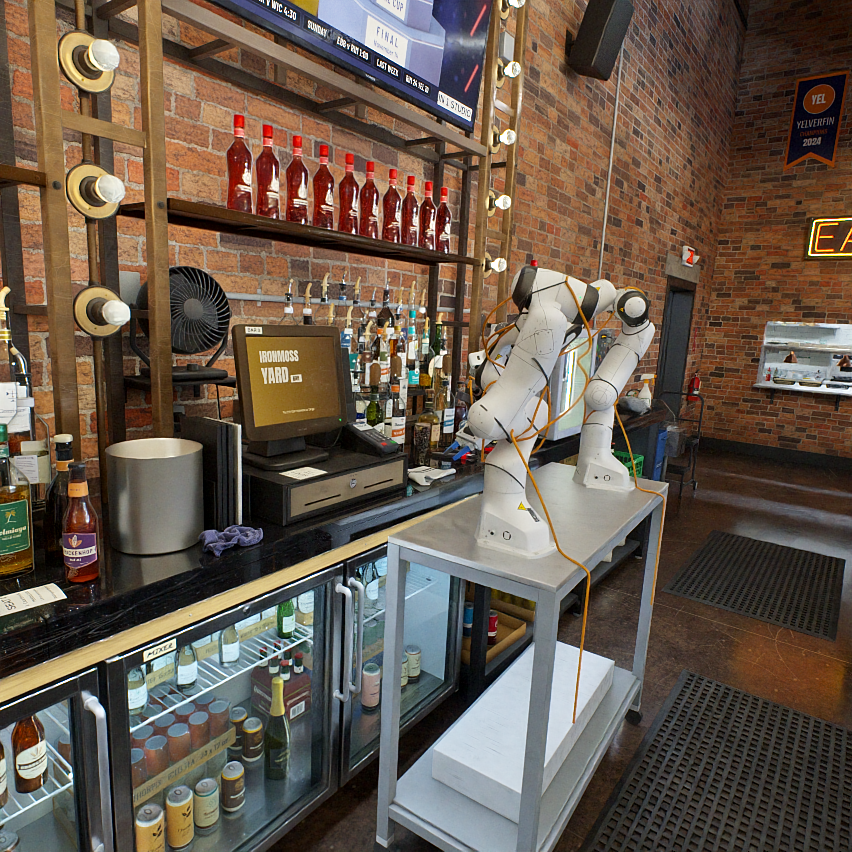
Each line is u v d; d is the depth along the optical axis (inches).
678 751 91.05
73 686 45.09
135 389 74.63
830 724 98.58
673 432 203.98
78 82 54.62
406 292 114.23
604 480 85.56
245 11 65.46
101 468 62.32
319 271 95.93
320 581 65.24
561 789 71.19
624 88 183.53
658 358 255.21
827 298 286.11
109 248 67.15
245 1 65.24
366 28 79.08
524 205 145.24
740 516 208.13
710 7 241.17
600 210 182.73
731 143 302.07
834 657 119.84
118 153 68.88
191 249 77.82
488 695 81.84
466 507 73.71
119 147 68.87
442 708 98.35
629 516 73.32
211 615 54.95
